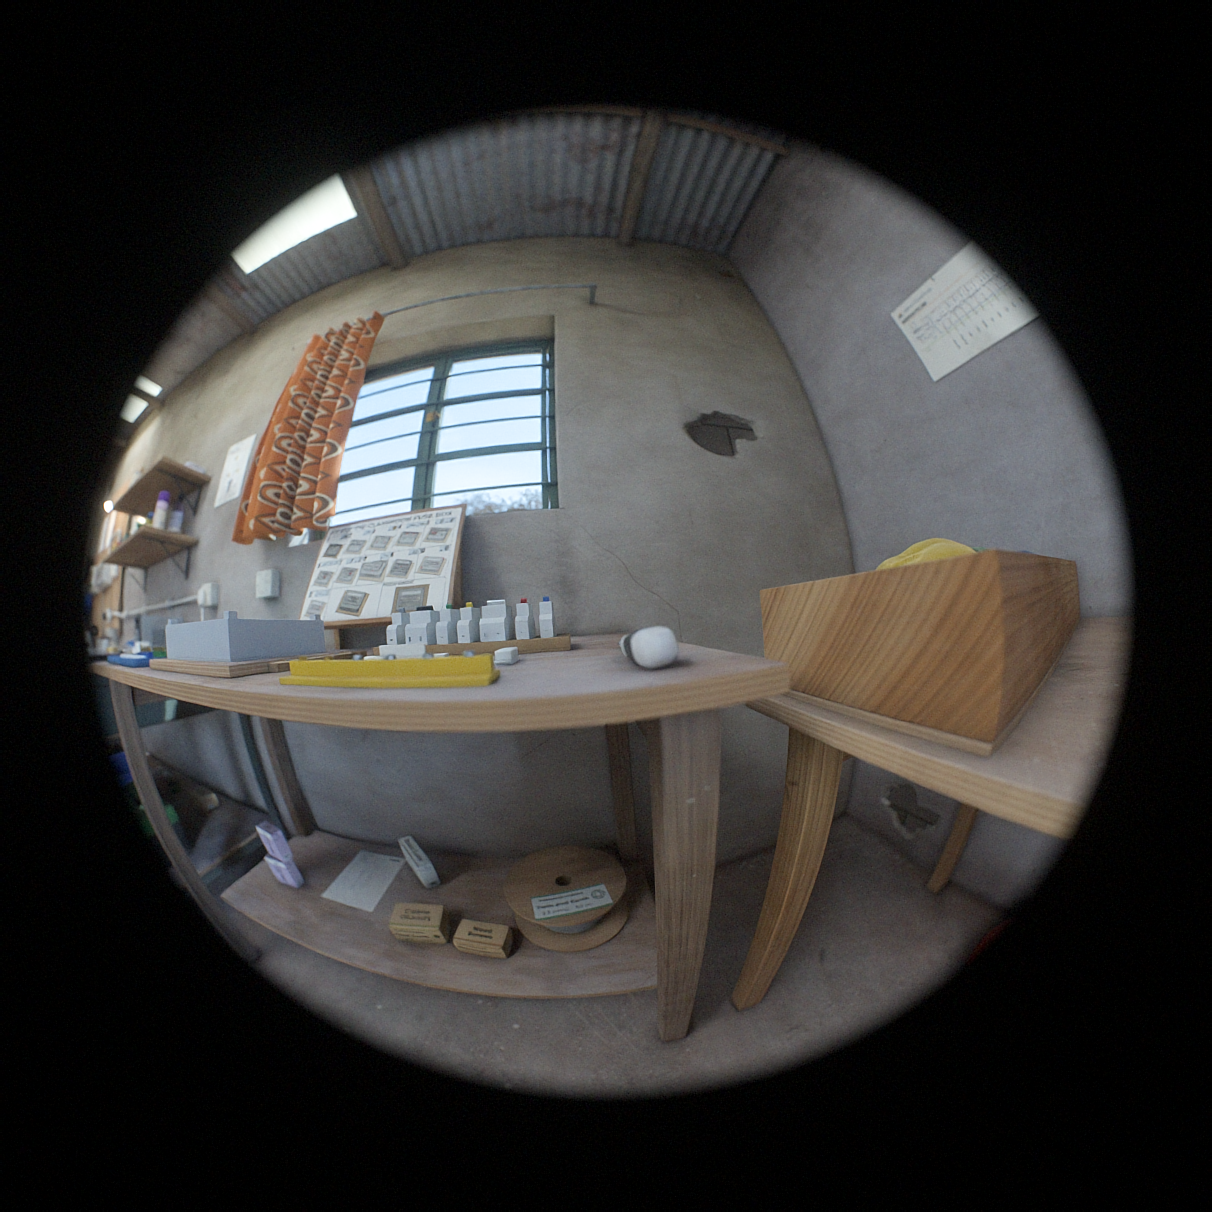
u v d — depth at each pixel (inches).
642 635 8.69
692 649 12.62
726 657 9.63
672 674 7.91
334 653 14.17
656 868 9.34
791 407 35.65
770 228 24.03
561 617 30.22
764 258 30.02
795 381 36.36
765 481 33.95
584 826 28.97
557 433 31.49
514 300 32.15
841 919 15.45
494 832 27.74
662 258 36.24
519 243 33.36
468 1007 9.34
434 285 30.88
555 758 29.25
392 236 21.69
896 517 26.96
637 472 32.06
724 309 36.23
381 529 26.39
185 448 22.48
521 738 29.00
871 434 27.49
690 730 8.45
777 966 9.36
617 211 28.51
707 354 34.72
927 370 16.41
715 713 8.56
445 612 16.89
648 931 16.15
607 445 31.93
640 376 33.08
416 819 26.72
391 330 29.66
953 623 4.52
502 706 6.57
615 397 32.48
